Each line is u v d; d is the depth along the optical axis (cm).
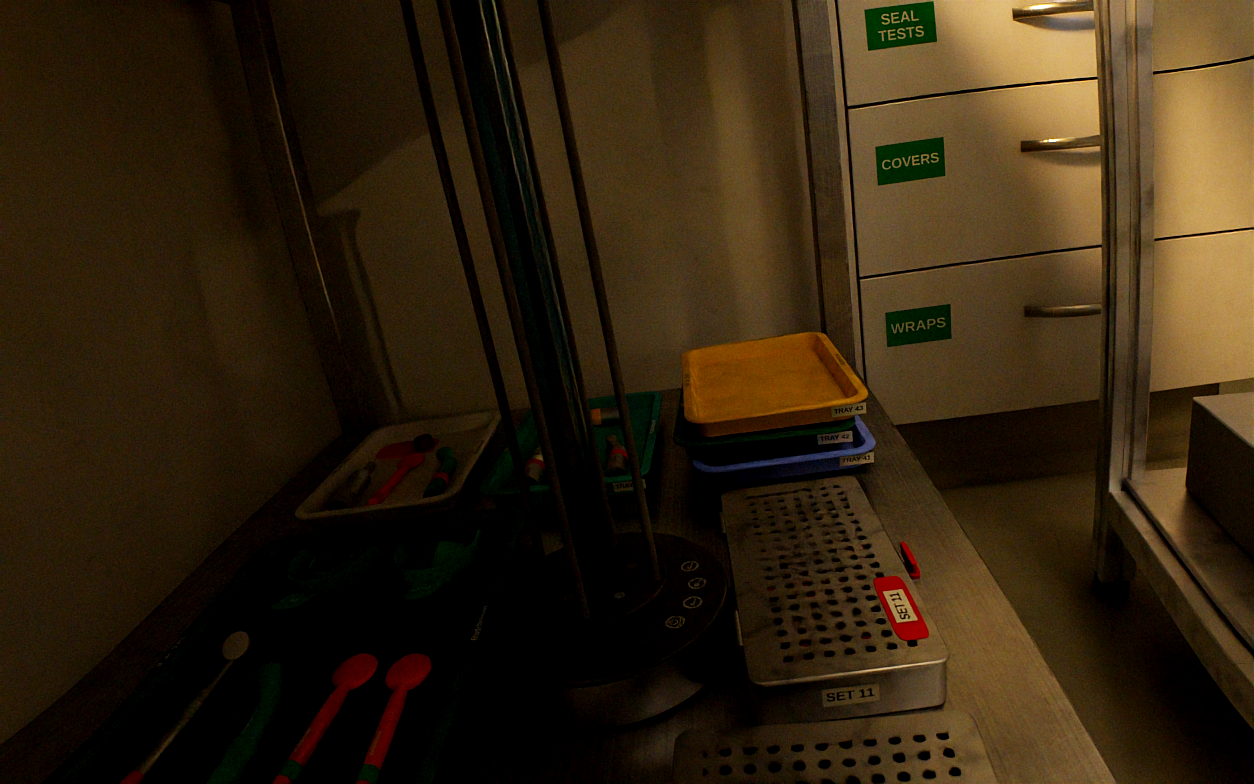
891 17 90.6
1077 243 98.1
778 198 98.4
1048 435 113.8
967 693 40.9
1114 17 65.3
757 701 40.4
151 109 76.0
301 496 82.5
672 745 40.9
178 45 81.1
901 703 40.2
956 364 104.3
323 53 95.3
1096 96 91.9
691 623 44.8
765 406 72.7
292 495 83.2
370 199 101.2
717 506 65.4
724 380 81.9
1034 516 103.9
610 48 93.6
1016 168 95.5
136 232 72.7
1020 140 94.4
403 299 105.5
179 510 74.8
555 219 100.8
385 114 97.5
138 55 74.5
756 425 67.6
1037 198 96.6
